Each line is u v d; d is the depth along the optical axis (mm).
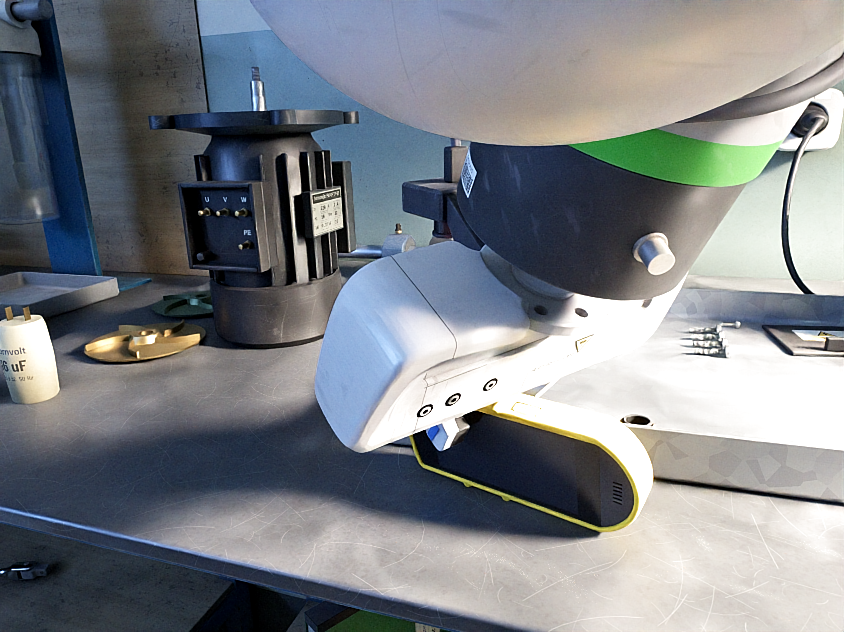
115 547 342
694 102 74
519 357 282
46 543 1395
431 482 377
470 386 276
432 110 74
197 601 1206
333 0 63
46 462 416
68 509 362
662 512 341
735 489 360
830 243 796
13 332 491
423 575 299
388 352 226
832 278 807
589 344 316
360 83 74
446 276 250
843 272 801
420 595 286
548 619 270
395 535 329
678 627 263
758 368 521
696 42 61
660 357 553
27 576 1266
